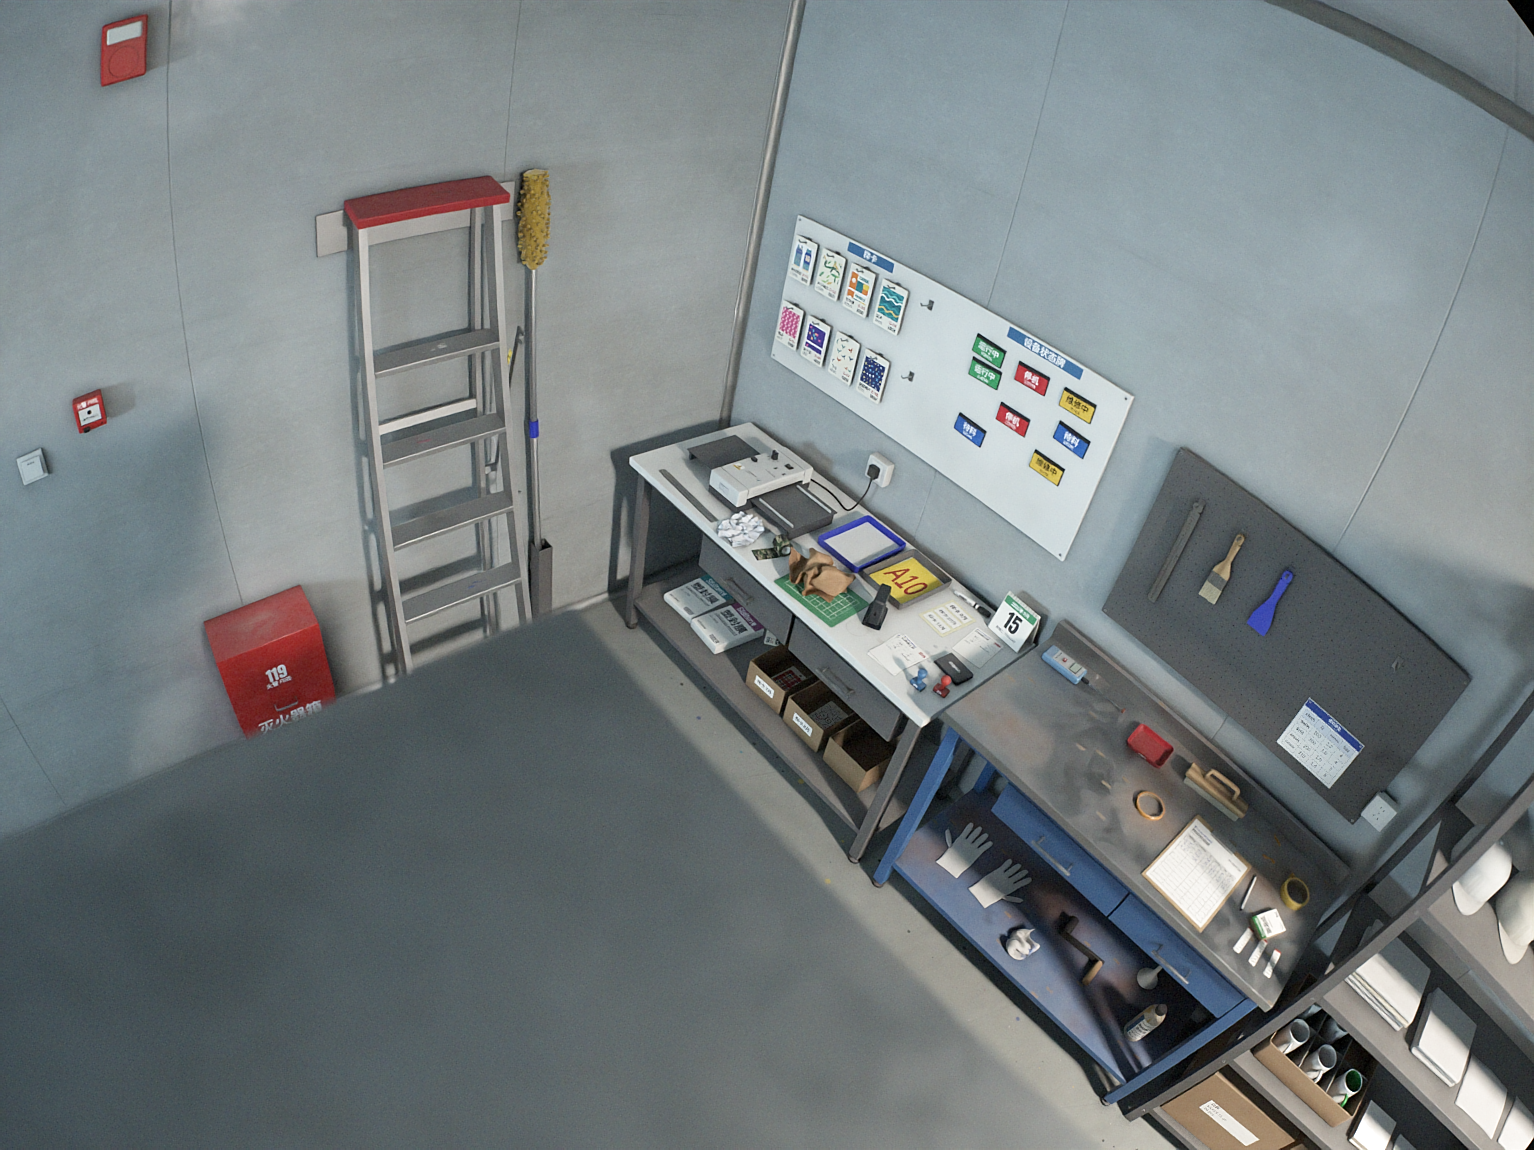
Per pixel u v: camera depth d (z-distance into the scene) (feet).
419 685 2.359
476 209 7.093
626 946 1.901
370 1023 1.424
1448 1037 4.460
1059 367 7.263
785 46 8.129
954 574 9.193
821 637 8.419
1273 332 5.580
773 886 2.282
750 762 10.187
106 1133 0.896
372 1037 1.399
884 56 7.362
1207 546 6.598
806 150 8.638
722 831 2.395
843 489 10.105
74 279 4.877
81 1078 0.950
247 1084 1.163
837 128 8.196
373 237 6.692
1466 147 3.632
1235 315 5.795
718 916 2.106
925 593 8.697
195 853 1.526
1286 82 4.588
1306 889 6.053
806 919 2.218
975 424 8.224
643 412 10.348
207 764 2.073
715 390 10.932
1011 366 7.669
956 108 7.034
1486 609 4.678
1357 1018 4.839
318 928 1.551
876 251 8.421
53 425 5.401
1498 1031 4.544
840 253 8.783
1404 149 4.067
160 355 5.885
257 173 5.572
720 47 7.679
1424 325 4.506
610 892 2.029
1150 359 6.567
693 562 12.752
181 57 4.427
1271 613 6.198
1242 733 6.905
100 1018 1.078
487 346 7.662
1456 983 5.017
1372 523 5.380
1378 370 4.954
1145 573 7.188
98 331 5.306
